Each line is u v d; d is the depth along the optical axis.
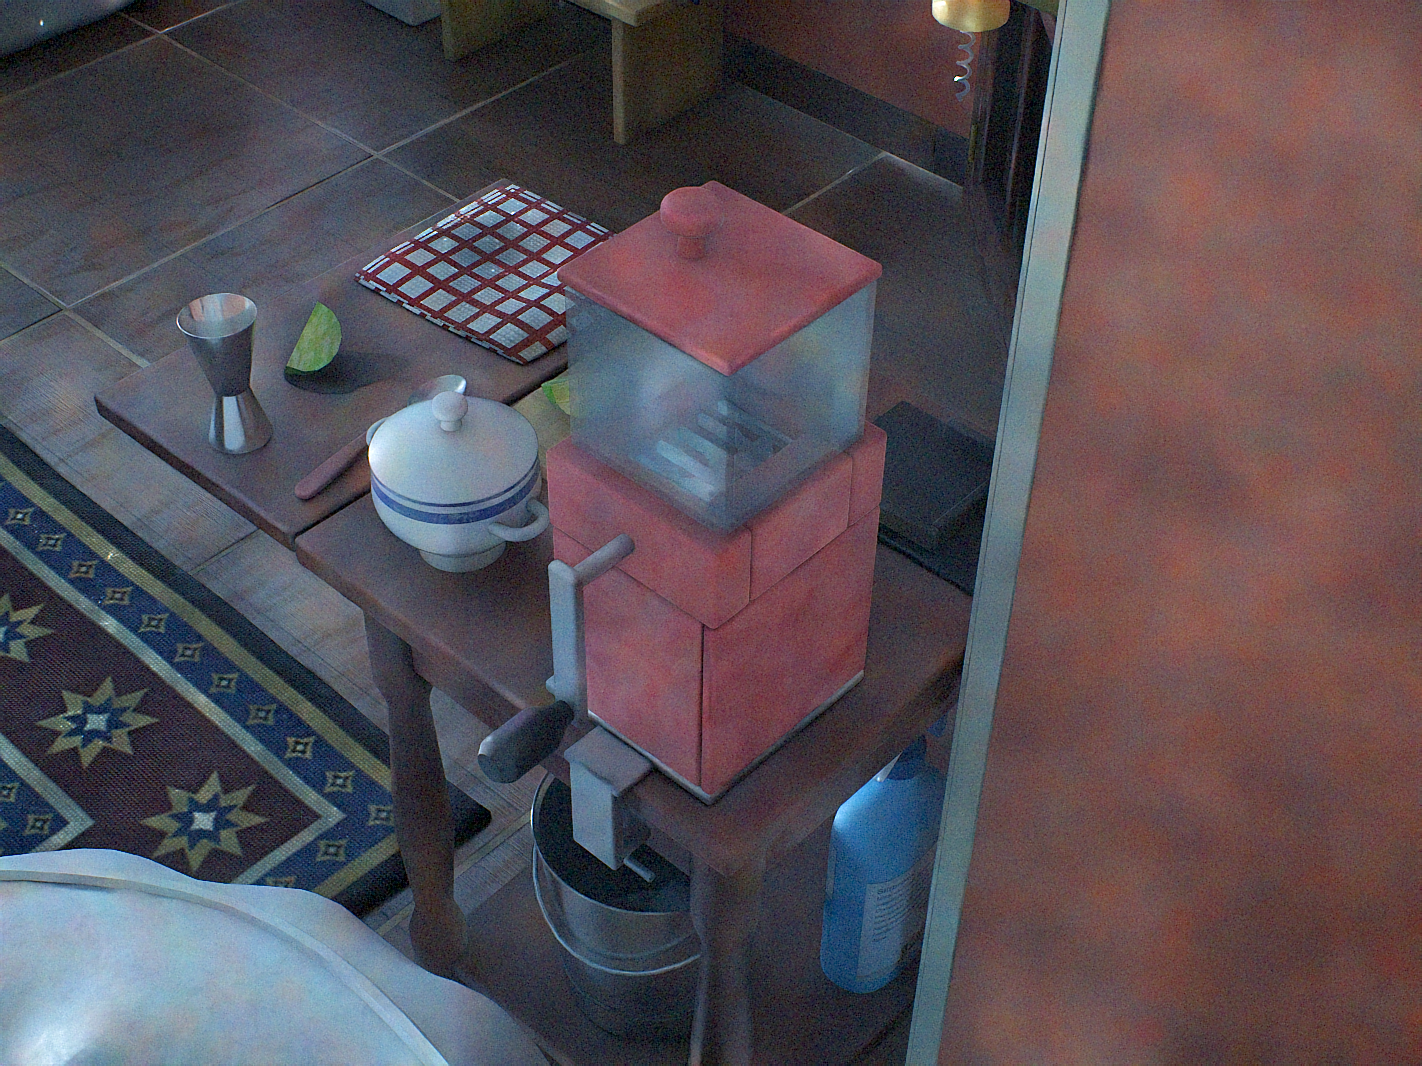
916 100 2.284
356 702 1.676
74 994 0.848
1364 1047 0.970
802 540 0.926
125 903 0.893
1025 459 0.925
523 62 2.503
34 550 1.798
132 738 1.634
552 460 0.925
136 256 2.167
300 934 0.862
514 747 0.913
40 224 2.211
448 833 1.289
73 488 1.862
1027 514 0.947
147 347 2.043
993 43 1.959
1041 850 1.073
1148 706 0.956
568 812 1.323
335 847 1.548
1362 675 0.851
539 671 1.056
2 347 2.041
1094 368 0.870
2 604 1.749
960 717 1.059
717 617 0.899
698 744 0.964
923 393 2.007
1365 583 0.825
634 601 0.937
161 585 1.765
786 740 1.017
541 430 1.183
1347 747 0.878
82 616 1.737
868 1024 1.339
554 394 1.171
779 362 1.237
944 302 2.127
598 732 1.016
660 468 0.926
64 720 1.648
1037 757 1.035
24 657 1.701
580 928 1.250
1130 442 0.877
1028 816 1.066
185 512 1.853
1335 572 0.833
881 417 1.214
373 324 1.292
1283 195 0.757
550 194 2.274
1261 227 0.772
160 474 1.894
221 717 1.650
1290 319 0.784
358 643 1.728
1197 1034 1.059
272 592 1.774
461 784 1.610
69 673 1.688
